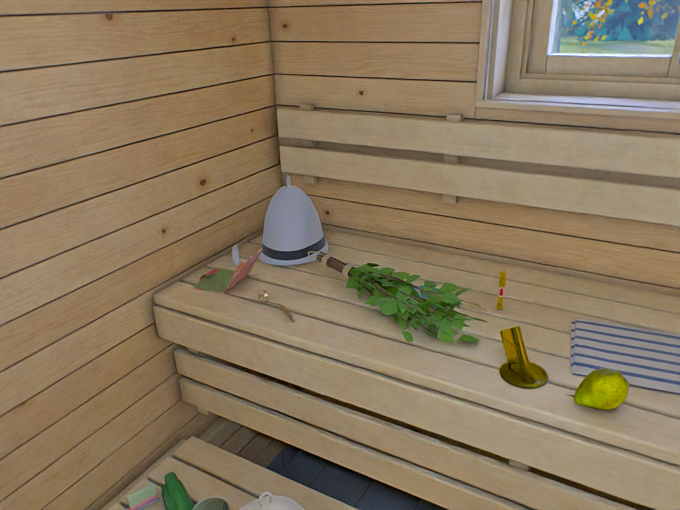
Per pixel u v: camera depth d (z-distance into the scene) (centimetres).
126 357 138.7
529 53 147.4
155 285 142.6
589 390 95.6
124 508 136.4
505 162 143.9
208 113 147.7
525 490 110.0
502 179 141.5
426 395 108.2
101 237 125.9
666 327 121.2
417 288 128.4
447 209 157.0
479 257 157.7
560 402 99.7
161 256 142.6
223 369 143.9
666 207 125.3
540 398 100.8
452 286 122.2
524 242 149.4
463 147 143.4
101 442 136.8
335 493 210.3
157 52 129.7
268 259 155.7
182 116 139.9
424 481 122.9
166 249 143.6
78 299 123.4
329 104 163.1
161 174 138.4
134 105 126.8
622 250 137.7
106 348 132.7
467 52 138.4
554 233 145.0
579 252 143.2
